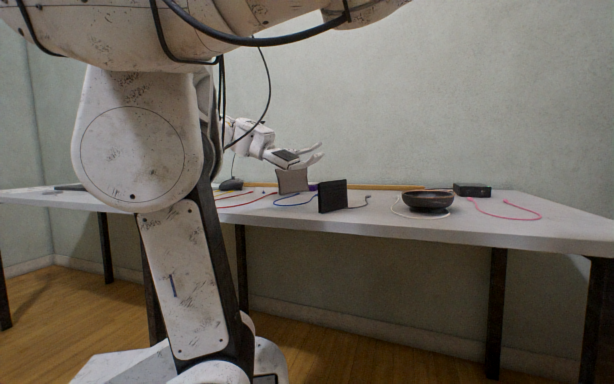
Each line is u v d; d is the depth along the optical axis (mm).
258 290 1473
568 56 882
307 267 1341
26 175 2055
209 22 218
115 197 329
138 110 323
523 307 1012
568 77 888
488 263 1039
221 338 427
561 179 926
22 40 2019
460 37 988
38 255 2132
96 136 319
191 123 337
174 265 402
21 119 2022
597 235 433
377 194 936
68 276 1985
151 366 528
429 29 1023
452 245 1080
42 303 1613
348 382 1003
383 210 664
